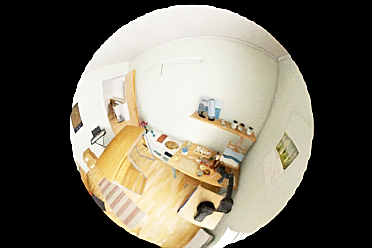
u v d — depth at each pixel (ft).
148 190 3.438
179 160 3.524
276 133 1.411
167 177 4.675
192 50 2.232
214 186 4.392
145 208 2.208
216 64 2.262
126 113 9.066
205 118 3.162
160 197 3.268
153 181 4.135
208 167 3.351
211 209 1.223
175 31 1.293
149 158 5.586
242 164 3.269
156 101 4.515
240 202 1.467
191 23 0.785
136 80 4.477
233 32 0.821
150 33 1.035
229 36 1.176
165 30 1.104
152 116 5.388
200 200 1.962
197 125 4.039
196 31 1.317
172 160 3.461
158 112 4.883
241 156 2.857
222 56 1.961
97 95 2.344
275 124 1.546
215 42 1.662
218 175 2.993
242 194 1.734
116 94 11.523
